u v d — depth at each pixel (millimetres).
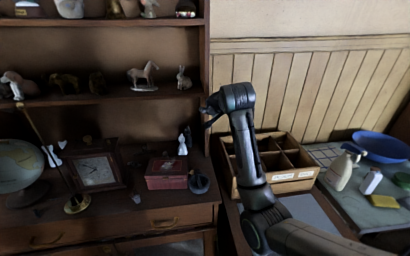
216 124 1093
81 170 744
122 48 800
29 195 749
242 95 454
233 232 772
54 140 978
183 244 1060
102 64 821
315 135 1251
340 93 1103
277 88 1027
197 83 874
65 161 693
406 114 1208
